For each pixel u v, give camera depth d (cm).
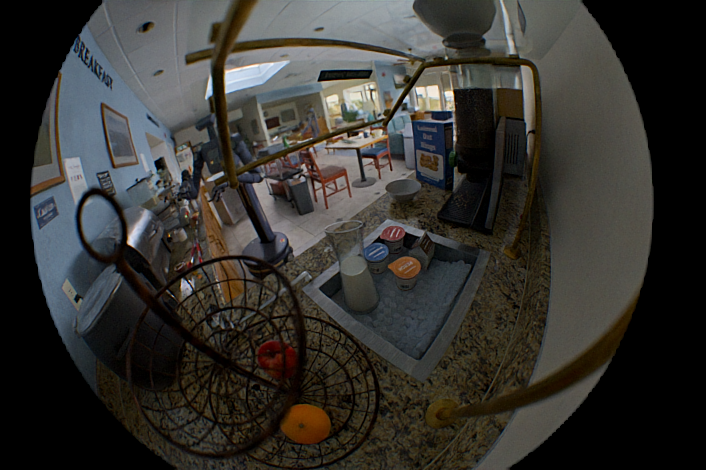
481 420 8.3
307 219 265.5
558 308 11.8
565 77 12.8
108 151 64.6
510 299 27.7
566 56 8.8
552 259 21.2
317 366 28.0
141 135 160.4
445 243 49.4
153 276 42.0
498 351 19.8
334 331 34.8
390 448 10.9
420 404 17.4
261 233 181.4
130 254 35.2
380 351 28.7
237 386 23.1
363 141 286.6
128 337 12.3
